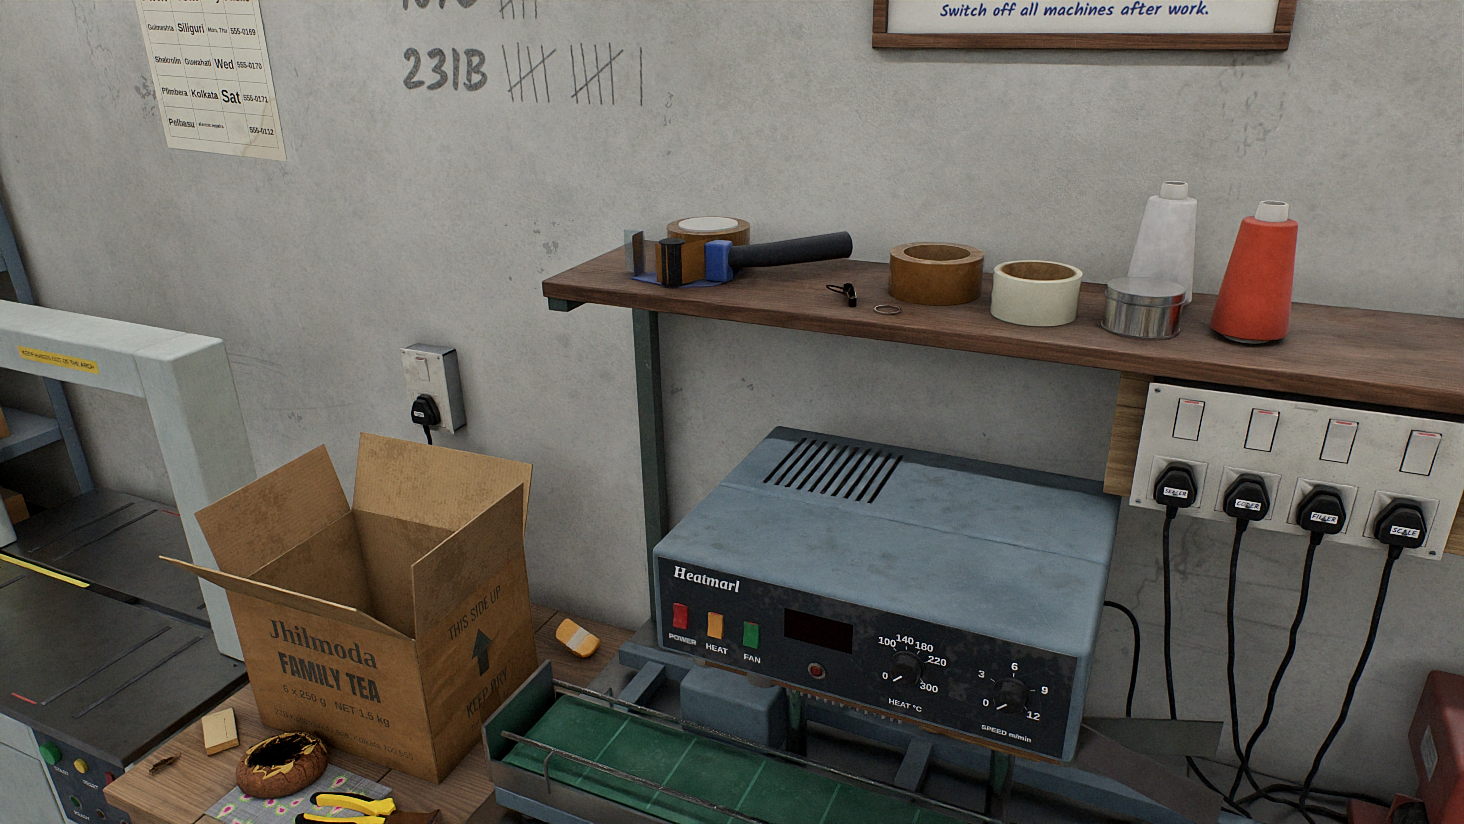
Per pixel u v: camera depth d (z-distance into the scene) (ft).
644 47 4.321
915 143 3.975
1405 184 3.325
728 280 3.911
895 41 3.817
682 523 3.382
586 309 5.004
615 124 4.528
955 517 3.387
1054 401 4.137
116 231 6.393
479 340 5.398
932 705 2.982
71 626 5.787
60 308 6.997
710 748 4.120
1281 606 4.057
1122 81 3.572
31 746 5.333
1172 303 3.153
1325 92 3.323
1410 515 2.857
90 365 4.965
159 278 6.388
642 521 5.393
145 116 5.859
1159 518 4.136
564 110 4.615
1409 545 2.888
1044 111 3.723
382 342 5.729
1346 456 2.944
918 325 3.375
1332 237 3.476
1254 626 4.138
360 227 5.457
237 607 4.657
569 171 4.732
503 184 4.928
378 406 5.955
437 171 5.076
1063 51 3.617
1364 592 3.893
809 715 4.609
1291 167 3.448
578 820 3.980
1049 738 2.846
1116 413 3.314
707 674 4.263
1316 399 2.989
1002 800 3.756
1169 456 3.175
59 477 7.906
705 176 4.433
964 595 2.952
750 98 4.202
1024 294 3.315
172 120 5.767
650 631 5.370
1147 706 4.498
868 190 4.134
